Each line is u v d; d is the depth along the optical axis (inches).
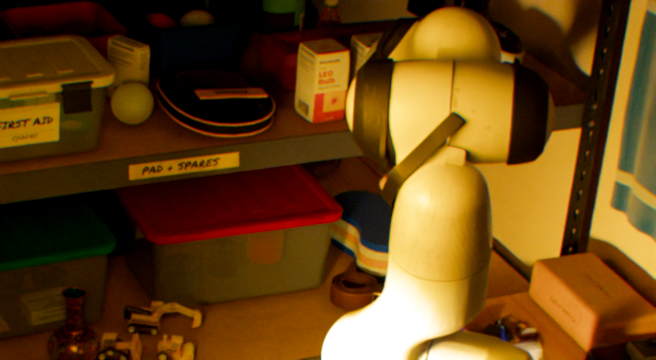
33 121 89.10
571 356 99.51
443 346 70.65
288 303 111.08
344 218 116.55
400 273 66.52
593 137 104.39
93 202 166.52
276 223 107.52
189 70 98.15
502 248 121.89
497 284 115.00
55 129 89.98
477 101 63.64
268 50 101.88
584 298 99.97
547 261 103.95
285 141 95.25
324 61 95.21
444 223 63.67
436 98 63.76
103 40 97.97
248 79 98.74
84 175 91.09
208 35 101.02
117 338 104.14
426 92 63.86
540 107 63.62
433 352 70.56
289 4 105.25
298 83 97.66
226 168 94.63
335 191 128.34
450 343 70.72
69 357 100.65
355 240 116.03
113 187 92.27
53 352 101.07
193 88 94.82
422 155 64.07
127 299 110.43
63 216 107.01
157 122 96.33
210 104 93.29
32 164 90.48
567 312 100.99
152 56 101.35
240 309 110.04
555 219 114.23
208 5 106.66
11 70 89.44
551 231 115.01
